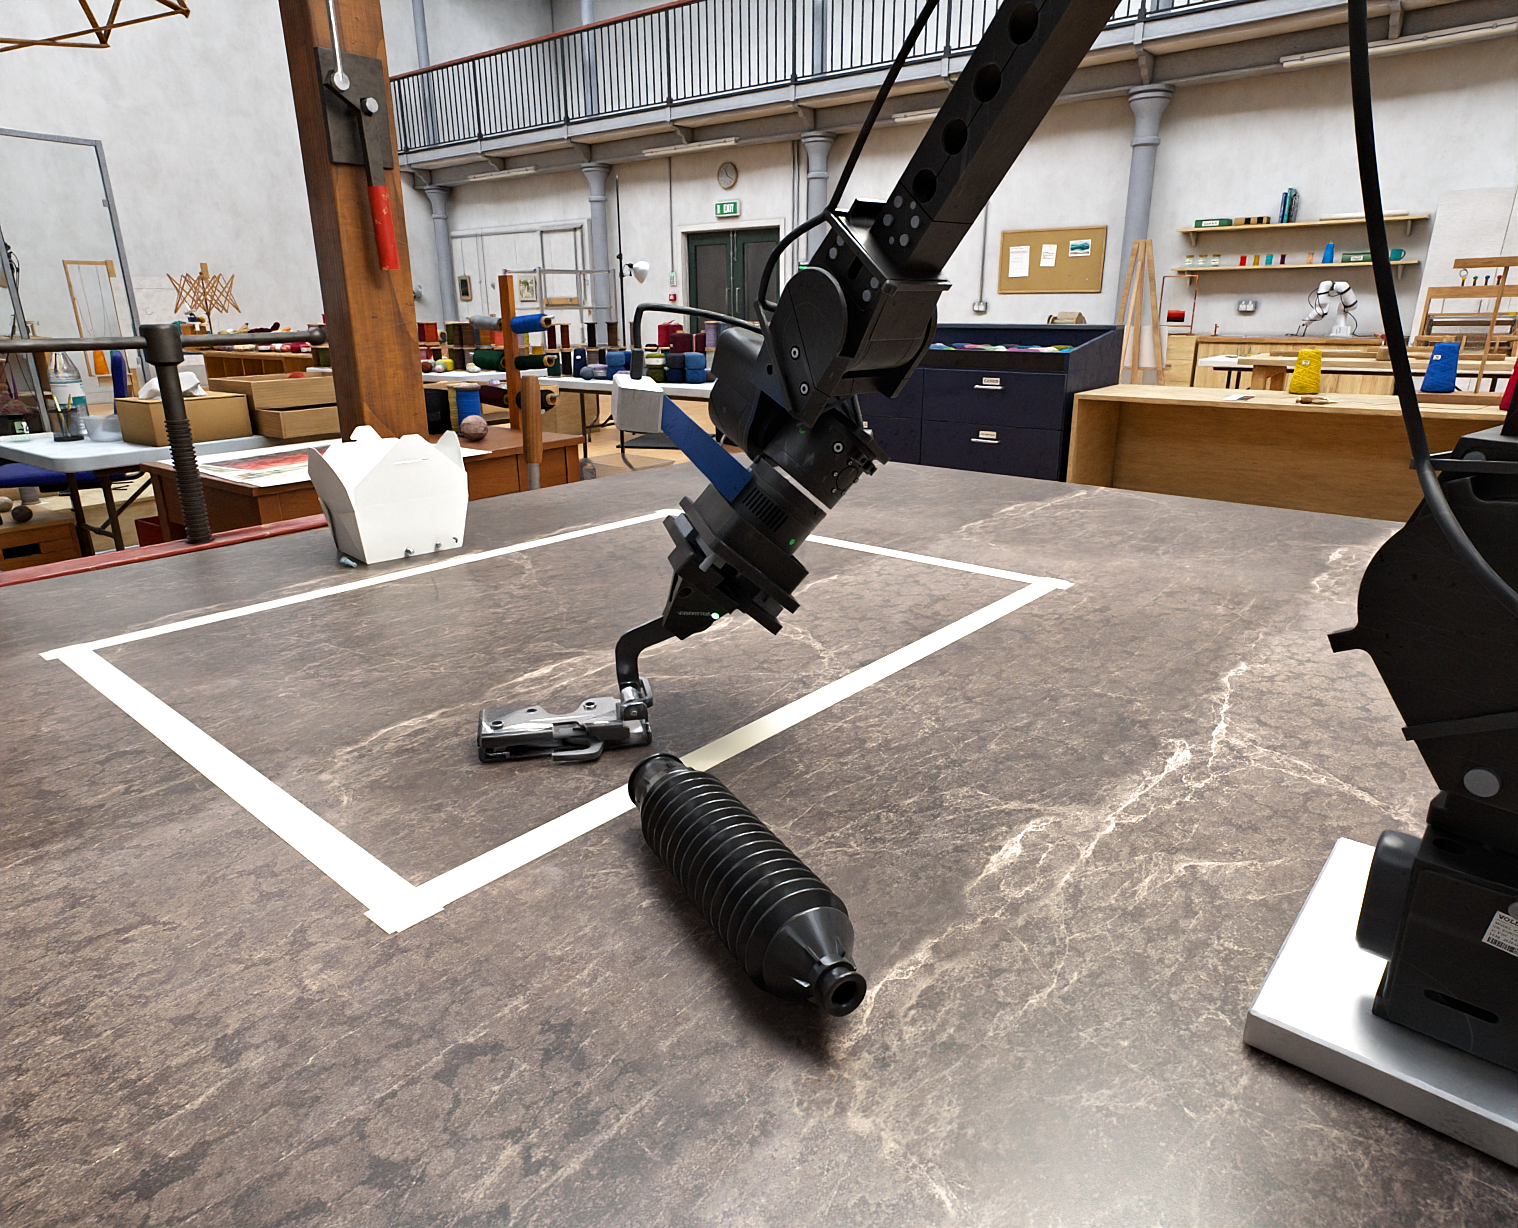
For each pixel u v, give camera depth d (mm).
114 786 559
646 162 12606
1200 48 8181
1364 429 3497
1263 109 8284
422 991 388
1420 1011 335
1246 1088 336
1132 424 4002
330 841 498
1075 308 9687
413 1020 373
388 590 938
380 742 611
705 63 14914
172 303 11893
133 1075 348
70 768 582
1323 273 8313
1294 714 636
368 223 1366
